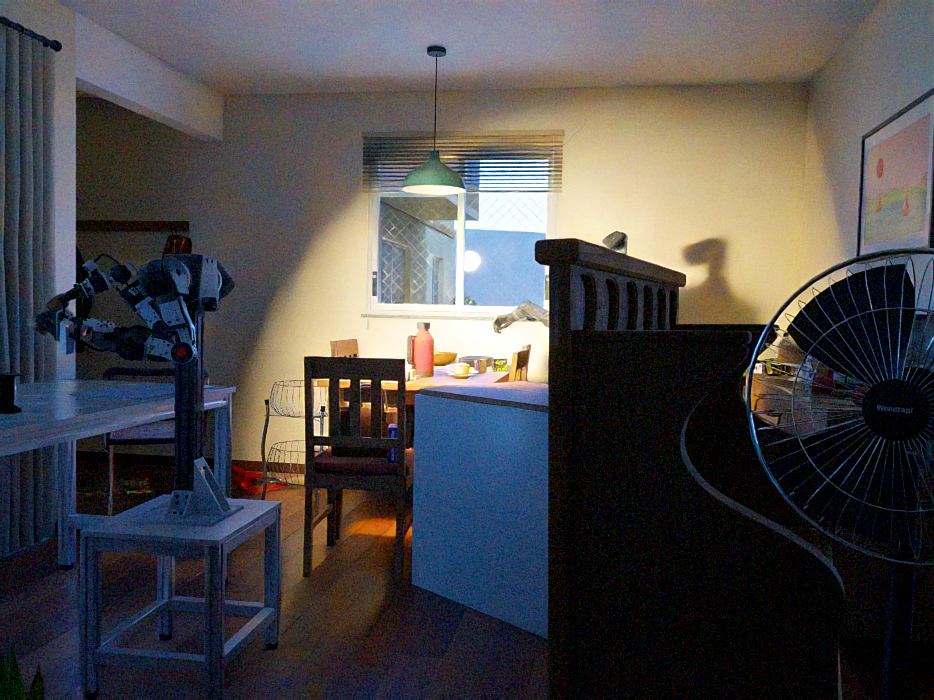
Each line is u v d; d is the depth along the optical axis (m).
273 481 4.407
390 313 5.189
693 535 1.388
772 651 1.344
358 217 5.184
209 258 2.383
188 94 4.862
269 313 5.311
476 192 5.010
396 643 2.687
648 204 4.882
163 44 4.283
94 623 2.251
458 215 5.098
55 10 3.685
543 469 2.745
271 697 2.298
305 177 5.231
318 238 5.234
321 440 3.305
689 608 1.395
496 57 4.373
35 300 3.549
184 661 2.211
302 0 3.616
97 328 2.170
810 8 3.571
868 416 1.063
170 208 5.395
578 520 1.466
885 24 3.395
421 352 4.004
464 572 3.038
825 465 1.105
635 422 1.420
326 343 5.255
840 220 3.966
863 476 1.112
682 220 4.853
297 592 3.139
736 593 1.364
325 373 3.257
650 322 2.165
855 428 1.100
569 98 4.933
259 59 4.508
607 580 1.449
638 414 1.418
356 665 2.515
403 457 3.275
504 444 2.875
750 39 3.992
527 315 4.363
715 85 4.789
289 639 2.699
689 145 4.828
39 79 3.521
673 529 1.401
